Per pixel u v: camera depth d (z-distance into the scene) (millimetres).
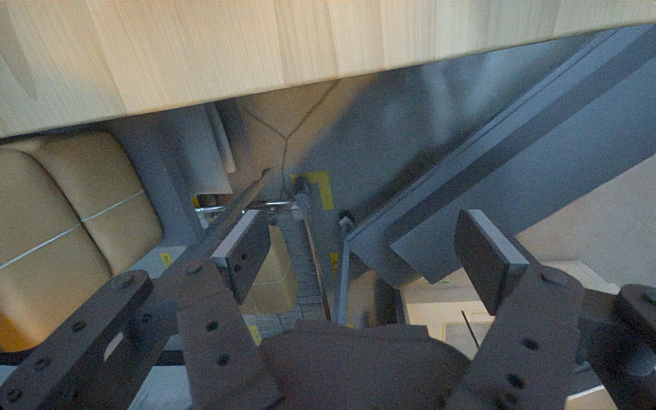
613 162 587
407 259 755
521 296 64
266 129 958
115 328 65
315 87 880
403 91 858
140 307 74
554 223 1001
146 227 487
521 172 616
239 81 139
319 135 948
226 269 88
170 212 524
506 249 82
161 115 674
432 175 747
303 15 123
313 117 923
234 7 125
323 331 60
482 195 650
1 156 314
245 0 123
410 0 117
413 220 740
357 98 881
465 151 707
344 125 924
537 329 50
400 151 943
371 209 1055
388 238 776
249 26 127
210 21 128
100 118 156
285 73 135
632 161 582
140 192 480
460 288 1017
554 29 116
